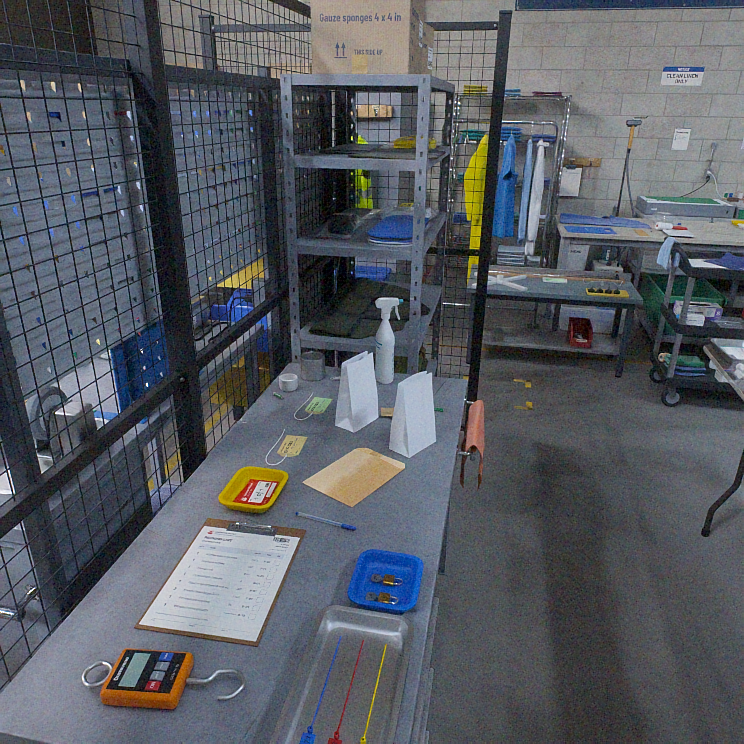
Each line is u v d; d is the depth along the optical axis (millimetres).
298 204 2539
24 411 1054
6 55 953
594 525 2642
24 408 1054
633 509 2752
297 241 2113
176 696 931
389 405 1898
